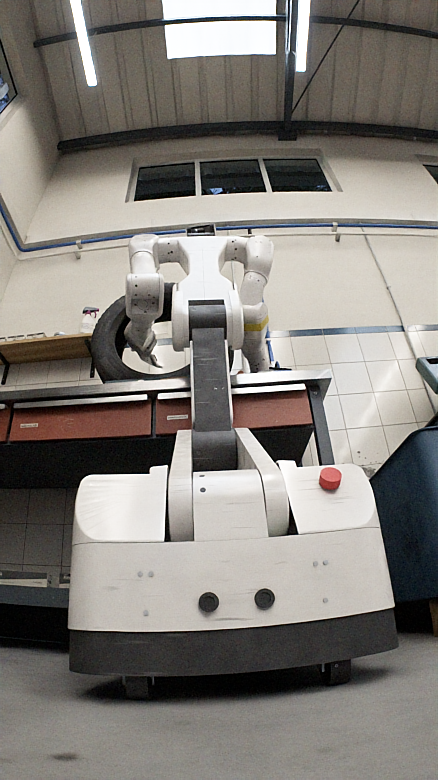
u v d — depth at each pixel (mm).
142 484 691
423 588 873
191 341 1222
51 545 1750
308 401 1401
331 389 2126
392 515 1084
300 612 533
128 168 3397
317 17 2716
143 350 1643
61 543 1756
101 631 512
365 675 550
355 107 3470
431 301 2434
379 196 3056
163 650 503
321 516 624
